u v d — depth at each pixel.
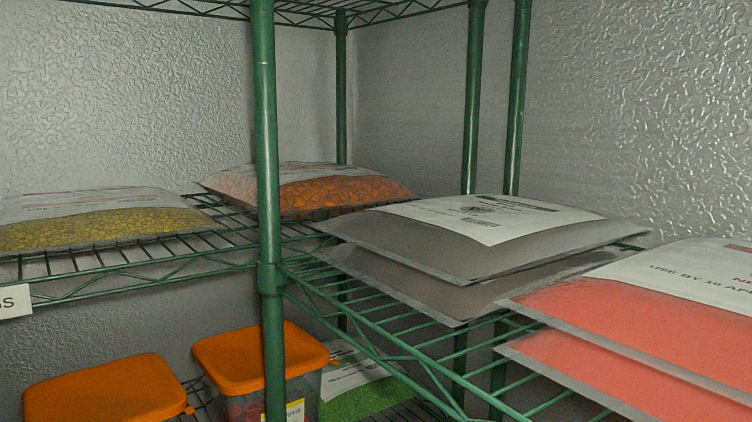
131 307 1.015
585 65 0.722
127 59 0.933
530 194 0.828
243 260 1.141
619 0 0.672
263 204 0.548
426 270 0.451
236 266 0.636
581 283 0.331
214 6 1.007
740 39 0.566
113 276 0.985
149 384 0.712
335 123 1.220
